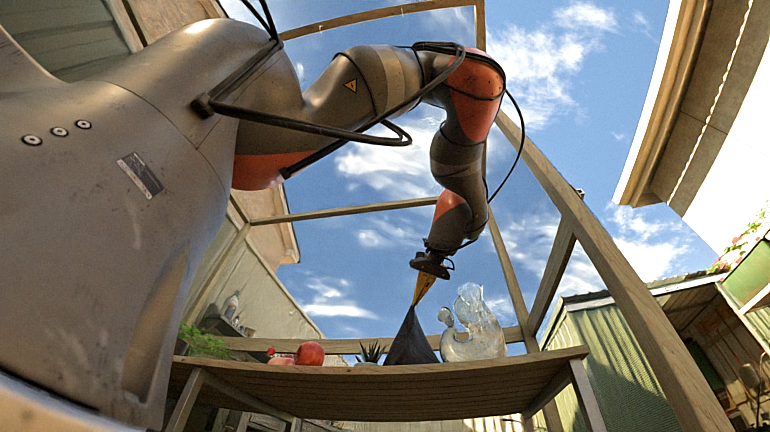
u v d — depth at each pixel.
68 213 0.076
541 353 0.437
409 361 0.567
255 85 0.253
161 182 0.132
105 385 0.070
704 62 1.298
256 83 0.253
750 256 1.036
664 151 1.825
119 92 0.126
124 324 0.088
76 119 0.095
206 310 1.533
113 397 0.072
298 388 0.550
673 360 0.290
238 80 0.200
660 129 1.607
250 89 0.246
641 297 0.376
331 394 0.570
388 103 0.407
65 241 0.071
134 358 0.103
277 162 0.342
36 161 0.070
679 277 2.667
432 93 0.526
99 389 0.067
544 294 0.832
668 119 1.515
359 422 0.875
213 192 0.183
